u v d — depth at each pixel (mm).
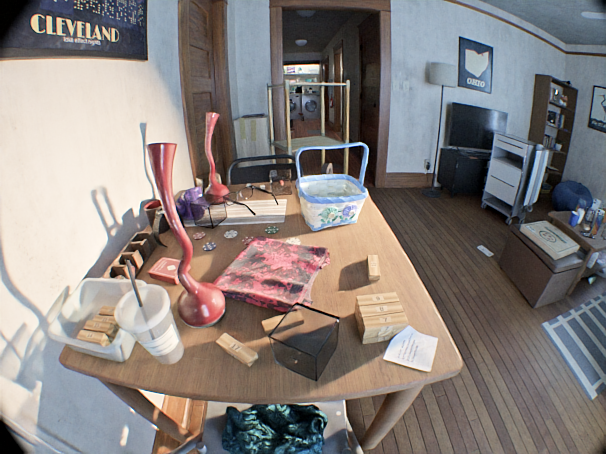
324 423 491
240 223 781
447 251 1877
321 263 602
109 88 544
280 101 2442
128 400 436
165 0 714
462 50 2183
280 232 737
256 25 2012
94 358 333
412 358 378
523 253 1368
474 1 1839
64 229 422
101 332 362
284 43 5939
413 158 2874
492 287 1485
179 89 1061
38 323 299
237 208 869
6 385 173
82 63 397
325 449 449
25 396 205
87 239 510
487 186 2380
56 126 364
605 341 842
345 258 627
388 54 2238
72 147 434
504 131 2516
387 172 2940
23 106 251
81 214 488
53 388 285
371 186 3044
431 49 2212
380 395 961
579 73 1916
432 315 456
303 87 9238
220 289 513
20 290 267
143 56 665
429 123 2663
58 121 368
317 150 4622
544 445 538
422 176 2979
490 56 2192
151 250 645
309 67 8835
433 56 2254
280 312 482
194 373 352
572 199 2158
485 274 1607
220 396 323
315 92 8905
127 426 484
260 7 1909
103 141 564
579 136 2270
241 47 2119
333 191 813
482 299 1404
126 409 513
